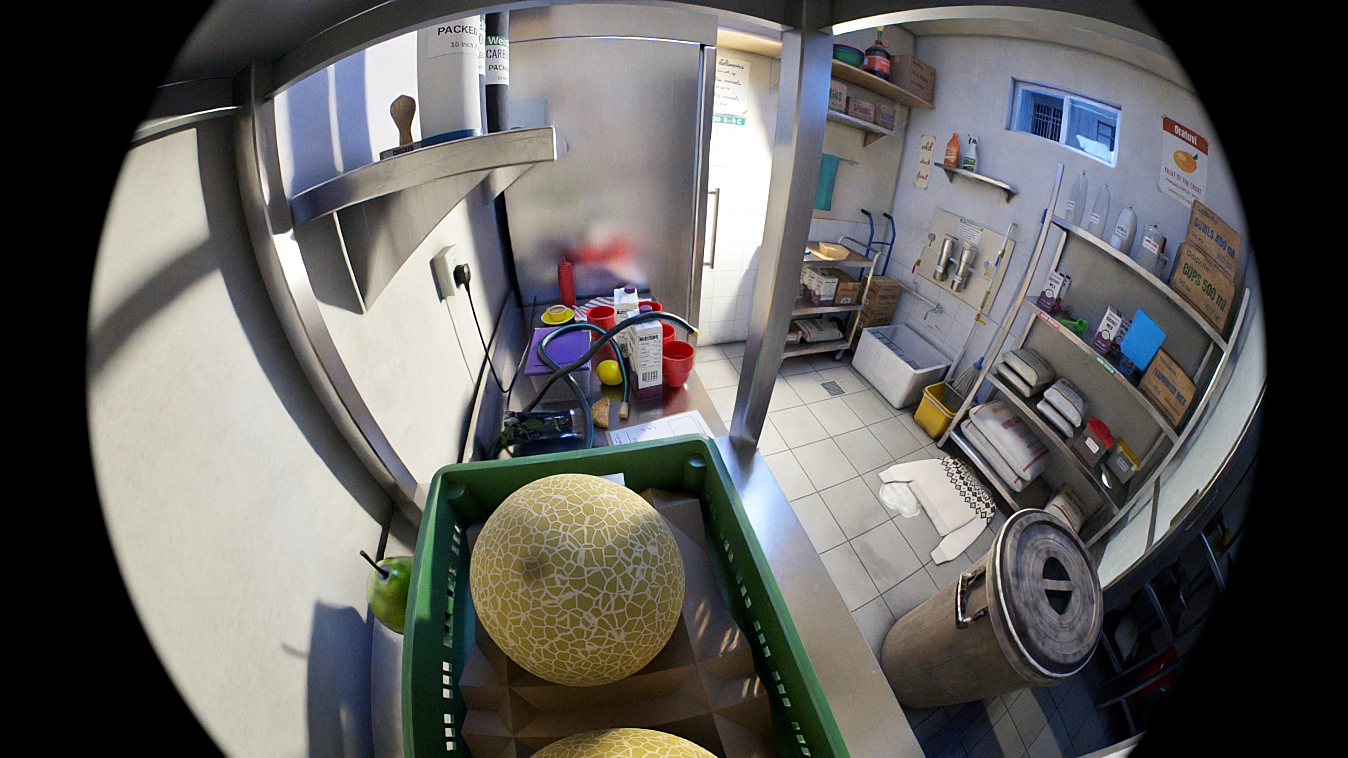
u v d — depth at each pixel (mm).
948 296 1977
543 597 137
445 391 542
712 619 225
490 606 139
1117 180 552
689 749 106
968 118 1366
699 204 1184
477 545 168
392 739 106
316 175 186
